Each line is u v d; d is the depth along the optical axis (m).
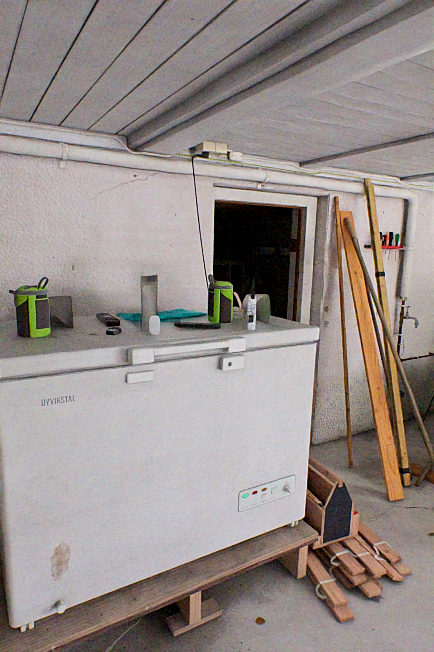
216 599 1.743
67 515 1.333
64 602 1.378
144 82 1.366
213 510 1.620
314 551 2.025
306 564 1.870
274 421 1.697
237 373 1.567
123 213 2.146
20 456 1.232
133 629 1.599
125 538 1.450
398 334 3.305
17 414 1.208
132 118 1.765
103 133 2.013
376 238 2.751
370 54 0.975
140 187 2.165
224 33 1.039
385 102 1.497
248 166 2.437
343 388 3.178
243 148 2.262
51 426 1.262
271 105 1.349
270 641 1.564
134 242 2.201
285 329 1.661
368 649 1.542
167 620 1.618
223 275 5.458
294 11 0.935
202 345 1.422
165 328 1.622
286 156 2.438
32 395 1.220
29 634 1.346
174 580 1.575
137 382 1.375
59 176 1.972
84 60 1.212
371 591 1.753
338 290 2.977
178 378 1.447
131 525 1.453
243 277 5.134
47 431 1.258
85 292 2.120
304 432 1.791
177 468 1.507
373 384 2.584
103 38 1.079
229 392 1.563
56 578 1.351
